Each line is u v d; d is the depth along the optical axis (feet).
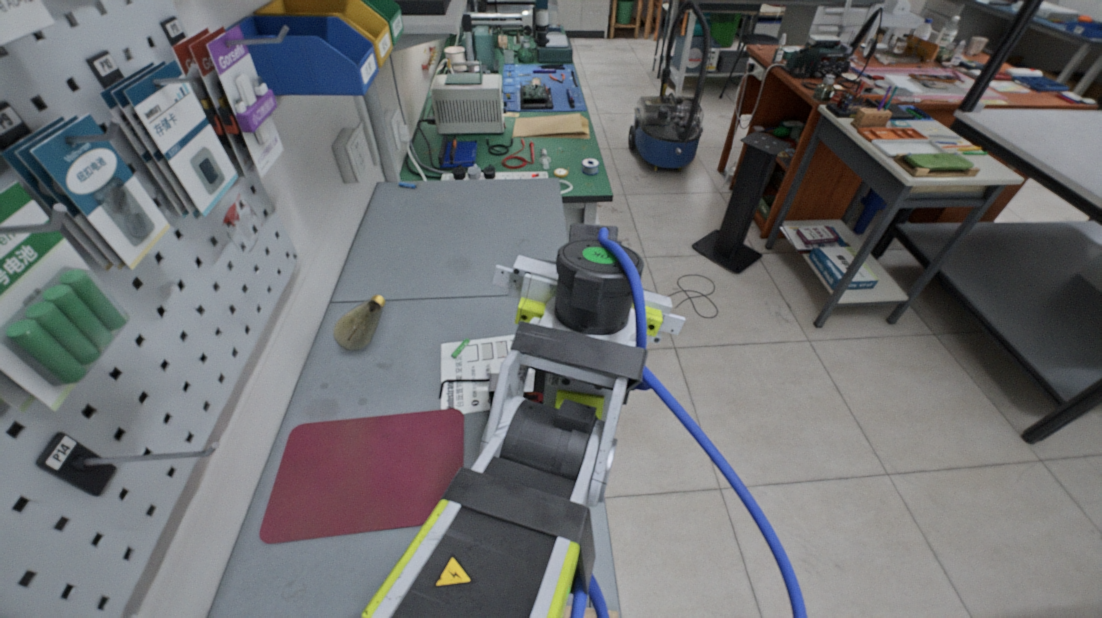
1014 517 4.689
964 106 5.894
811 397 5.708
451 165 4.604
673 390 5.737
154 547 1.452
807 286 7.191
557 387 1.112
